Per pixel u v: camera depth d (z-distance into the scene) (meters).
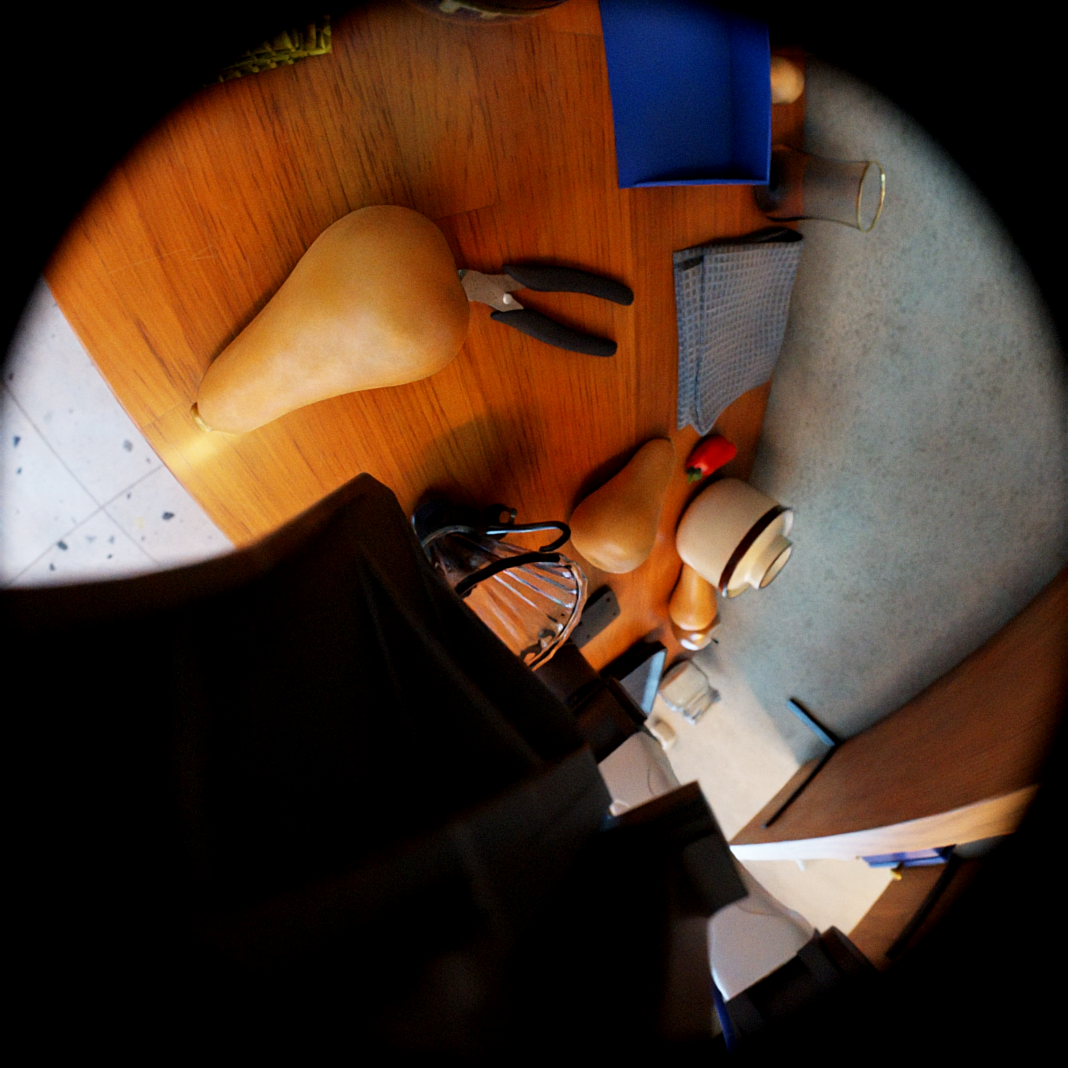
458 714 0.051
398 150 0.125
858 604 0.427
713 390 0.319
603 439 0.296
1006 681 0.193
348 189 0.125
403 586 0.076
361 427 0.190
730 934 0.173
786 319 0.310
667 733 1.289
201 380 0.134
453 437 0.225
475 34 0.103
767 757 0.797
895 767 0.283
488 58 0.113
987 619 0.275
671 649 0.736
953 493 0.272
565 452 0.282
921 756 0.250
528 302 0.201
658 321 0.258
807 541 0.461
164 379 0.125
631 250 0.213
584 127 0.153
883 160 0.183
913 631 0.365
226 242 0.112
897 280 0.232
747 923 0.172
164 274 0.104
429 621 0.077
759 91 0.154
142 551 0.844
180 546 0.910
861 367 0.302
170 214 0.093
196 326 0.122
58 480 0.619
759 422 0.427
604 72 0.137
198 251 0.107
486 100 0.126
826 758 0.544
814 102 0.191
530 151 0.150
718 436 0.366
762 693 0.707
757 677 0.699
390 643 0.058
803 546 0.471
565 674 0.386
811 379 0.355
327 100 0.098
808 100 0.194
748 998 0.138
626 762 0.294
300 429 0.173
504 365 0.216
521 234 0.175
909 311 0.237
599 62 0.132
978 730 0.189
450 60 0.108
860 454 0.346
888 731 0.382
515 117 0.137
